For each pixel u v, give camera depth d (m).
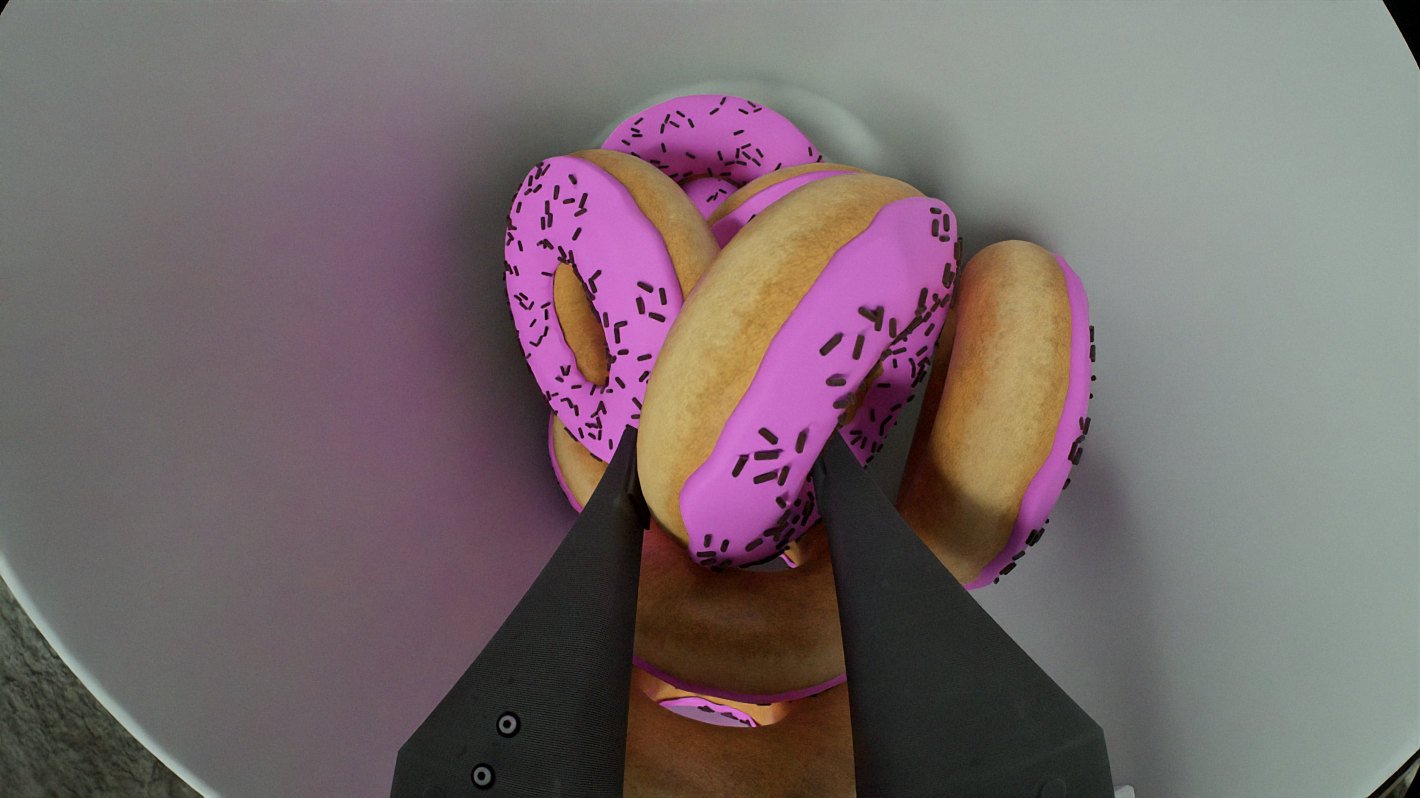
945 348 0.139
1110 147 0.064
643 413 0.080
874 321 0.064
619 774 0.061
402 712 0.106
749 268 0.065
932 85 0.110
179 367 0.059
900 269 0.064
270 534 0.090
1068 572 0.104
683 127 0.139
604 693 0.063
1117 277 0.085
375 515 0.129
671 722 0.082
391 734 0.098
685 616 0.098
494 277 0.195
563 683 0.061
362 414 0.129
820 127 0.193
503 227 0.186
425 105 0.095
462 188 0.142
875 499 0.077
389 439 0.141
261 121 0.052
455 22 0.073
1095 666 0.080
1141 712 0.059
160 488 0.056
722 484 0.071
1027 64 0.068
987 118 0.102
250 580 0.080
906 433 0.222
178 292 0.053
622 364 0.109
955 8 0.068
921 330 0.101
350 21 0.051
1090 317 0.103
